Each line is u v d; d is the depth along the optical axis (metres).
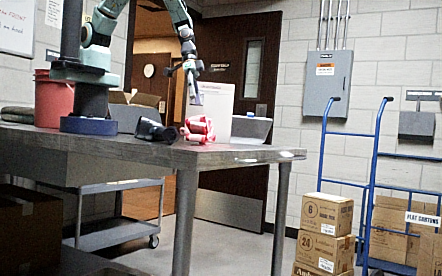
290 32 3.483
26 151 1.316
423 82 2.930
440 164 2.867
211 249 2.953
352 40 3.202
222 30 3.726
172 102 7.612
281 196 1.384
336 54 3.163
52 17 2.476
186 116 1.193
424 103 2.925
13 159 1.354
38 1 2.383
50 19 2.465
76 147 0.946
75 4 1.012
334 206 2.075
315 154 3.353
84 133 1.065
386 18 3.069
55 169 1.235
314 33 3.369
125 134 1.328
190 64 1.077
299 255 2.229
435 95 2.883
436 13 2.891
